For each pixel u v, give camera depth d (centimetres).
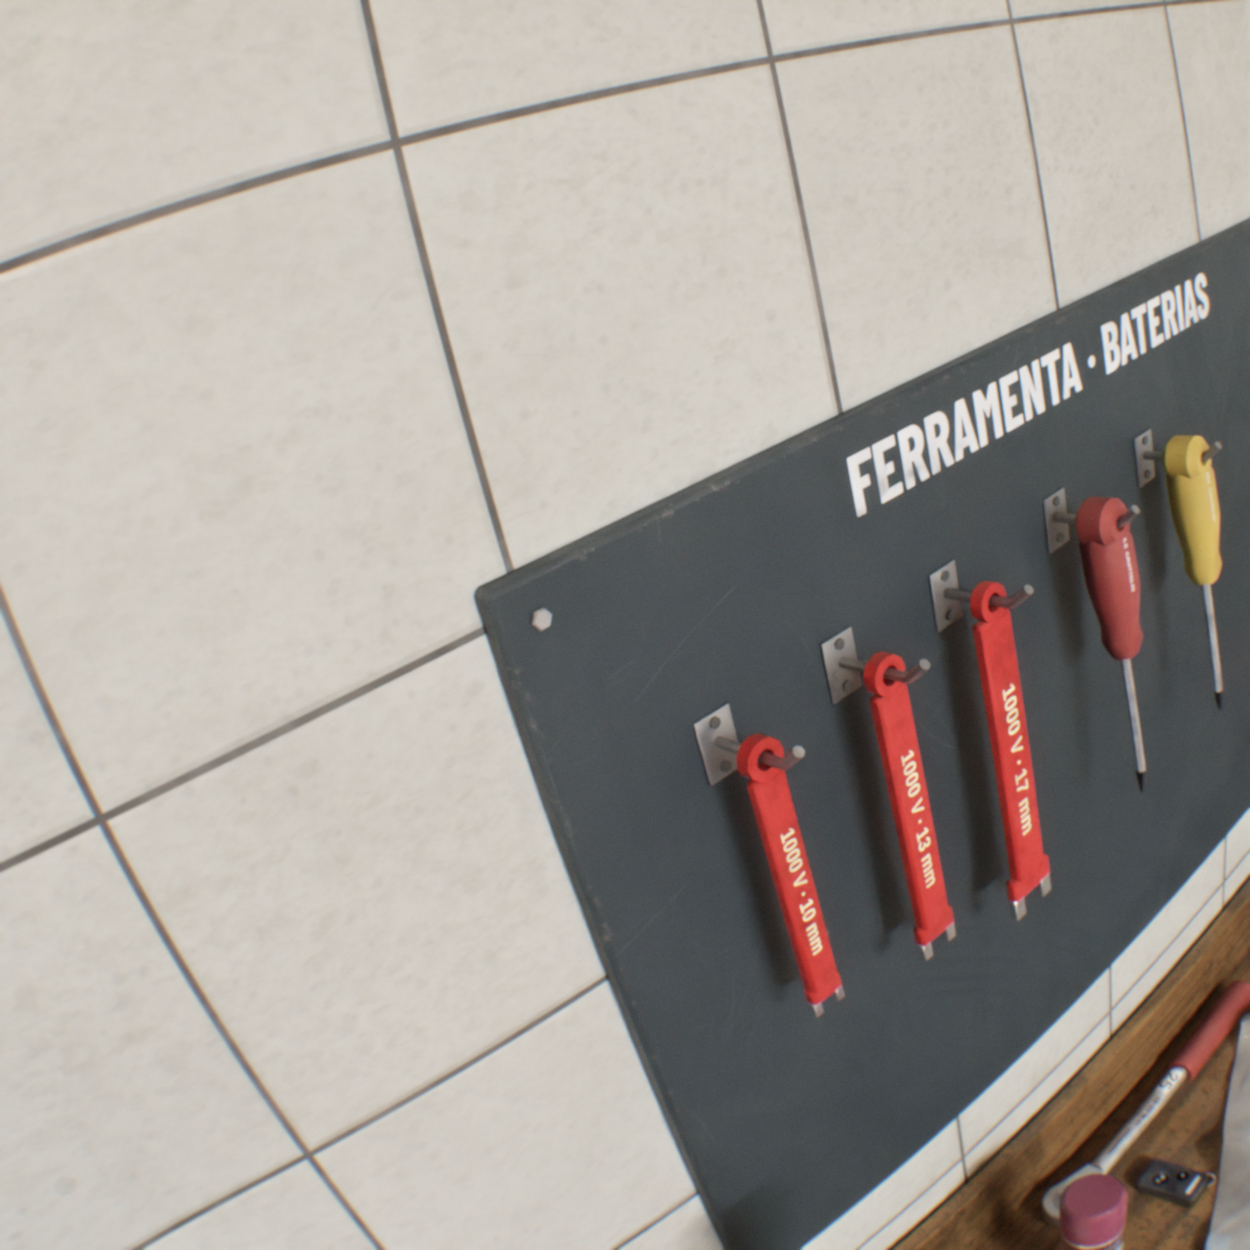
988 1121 82.6
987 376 66.8
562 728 50.5
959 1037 74.8
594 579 50.8
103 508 37.9
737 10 53.9
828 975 58.0
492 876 50.5
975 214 66.8
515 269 48.1
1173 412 81.8
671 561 53.4
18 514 35.7
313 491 43.4
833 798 62.6
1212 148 85.3
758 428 57.8
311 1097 44.9
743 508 55.9
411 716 47.1
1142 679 83.5
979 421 66.7
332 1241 45.7
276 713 43.1
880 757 64.7
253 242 40.6
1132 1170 86.5
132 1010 39.2
